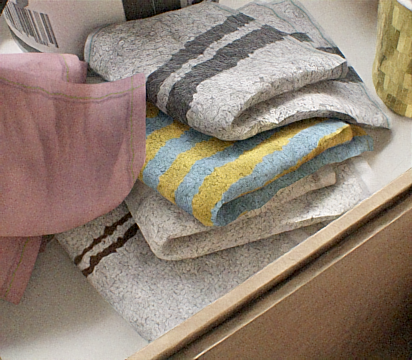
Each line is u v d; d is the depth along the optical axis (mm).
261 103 346
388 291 229
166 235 323
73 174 341
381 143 393
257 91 332
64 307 349
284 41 386
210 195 307
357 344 273
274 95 346
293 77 349
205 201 307
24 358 334
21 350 337
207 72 348
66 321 344
